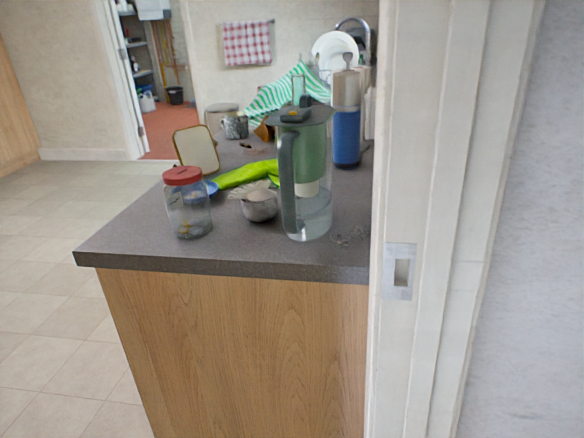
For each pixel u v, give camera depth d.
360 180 1.091
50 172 4.097
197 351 0.922
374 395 0.657
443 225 0.471
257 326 0.851
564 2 0.425
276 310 0.820
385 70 0.422
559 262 0.565
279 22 3.405
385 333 0.579
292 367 0.891
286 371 0.901
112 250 0.836
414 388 0.604
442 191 0.451
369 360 0.630
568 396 0.677
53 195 3.555
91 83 3.965
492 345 0.654
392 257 0.516
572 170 0.504
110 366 1.780
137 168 4.061
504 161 0.444
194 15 3.498
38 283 2.374
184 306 0.861
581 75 0.454
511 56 0.388
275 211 0.903
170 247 0.834
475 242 0.487
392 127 0.440
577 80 0.457
